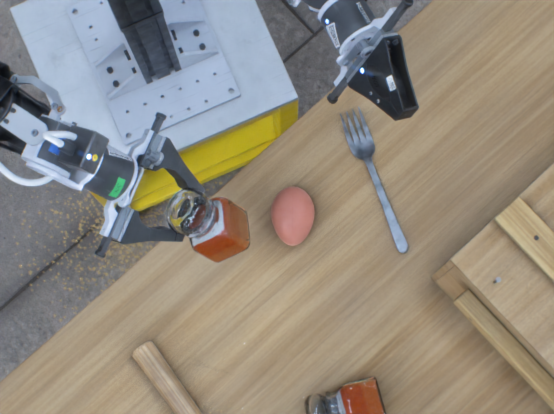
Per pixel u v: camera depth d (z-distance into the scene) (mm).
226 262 1794
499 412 1763
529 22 1836
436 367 1771
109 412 1767
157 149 1523
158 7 1749
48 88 1453
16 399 1771
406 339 1777
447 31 1836
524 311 1553
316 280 1789
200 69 2075
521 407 1763
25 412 1768
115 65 2071
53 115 1442
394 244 1795
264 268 1792
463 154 1811
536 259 1550
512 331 1581
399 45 1473
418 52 1832
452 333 1778
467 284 1592
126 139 2061
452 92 1824
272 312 1784
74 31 2096
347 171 1810
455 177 1807
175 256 1795
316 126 1819
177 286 1790
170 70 2075
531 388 1767
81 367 1776
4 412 1768
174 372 1774
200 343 1779
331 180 1808
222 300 1786
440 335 1777
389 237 1796
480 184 1805
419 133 1816
